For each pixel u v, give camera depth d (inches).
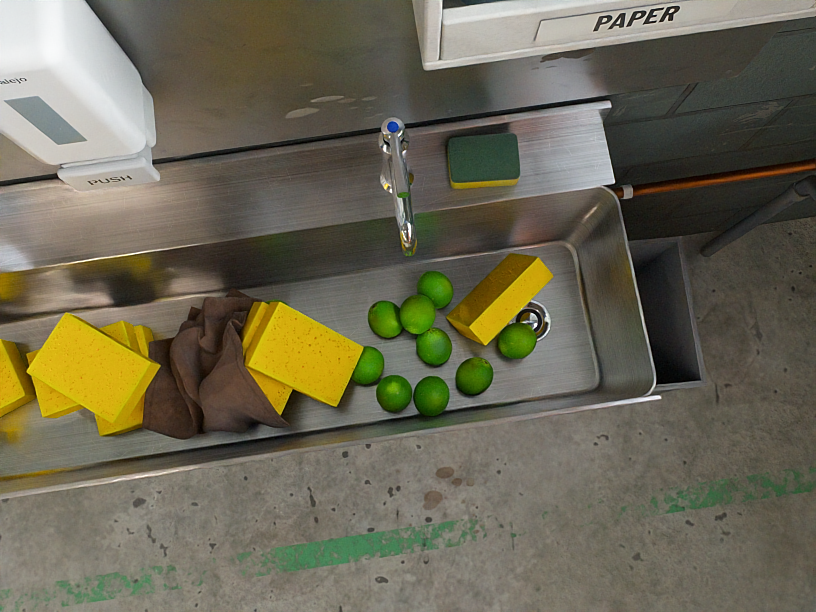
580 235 43.84
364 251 42.52
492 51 20.02
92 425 43.51
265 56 28.71
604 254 40.88
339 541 67.09
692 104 40.33
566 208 40.74
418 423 39.91
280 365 39.11
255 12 25.81
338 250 41.77
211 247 38.66
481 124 37.15
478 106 36.02
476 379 41.69
